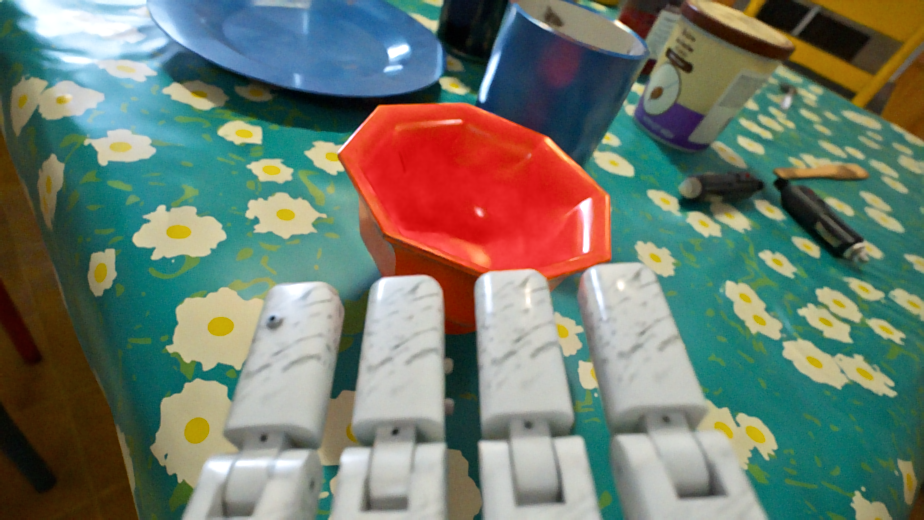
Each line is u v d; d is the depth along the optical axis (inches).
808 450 8.27
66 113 8.81
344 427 6.27
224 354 6.43
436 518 2.36
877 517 7.63
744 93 14.73
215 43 11.27
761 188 14.89
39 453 30.19
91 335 7.44
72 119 8.72
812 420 8.84
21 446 25.25
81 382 33.78
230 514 2.58
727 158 17.10
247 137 10.09
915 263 15.09
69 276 8.06
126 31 11.52
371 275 8.40
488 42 15.81
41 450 30.33
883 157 22.94
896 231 16.74
